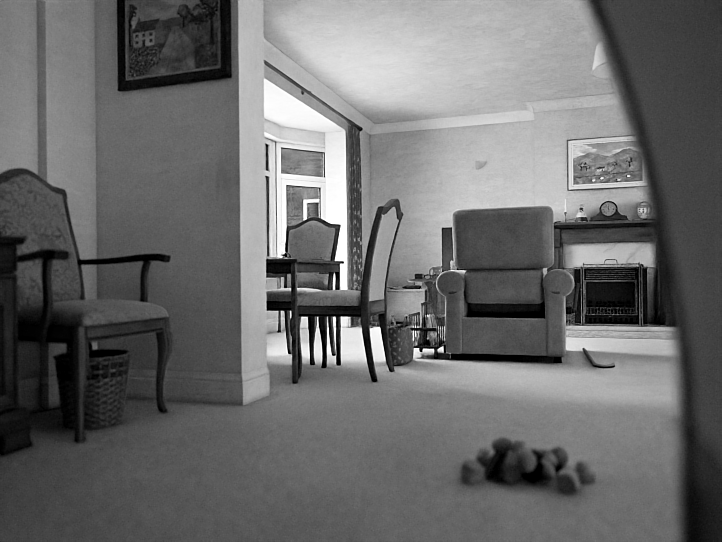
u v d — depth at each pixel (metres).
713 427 0.542
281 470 1.886
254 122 2.991
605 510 1.543
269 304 4.147
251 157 2.958
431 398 2.943
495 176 7.234
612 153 6.472
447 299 4.214
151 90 3.010
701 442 0.574
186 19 2.930
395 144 7.626
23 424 2.149
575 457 1.986
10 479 1.828
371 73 5.686
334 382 3.405
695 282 0.537
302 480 1.792
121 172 3.068
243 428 2.406
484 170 7.275
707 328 0.520
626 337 5.494
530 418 2.521
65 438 2.285
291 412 2.676
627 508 1.555
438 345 4.275
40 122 2.837
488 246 4.085
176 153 2.964
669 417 2.513
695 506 0.607
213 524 1.482
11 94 2.710
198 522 1.495
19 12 2.755
